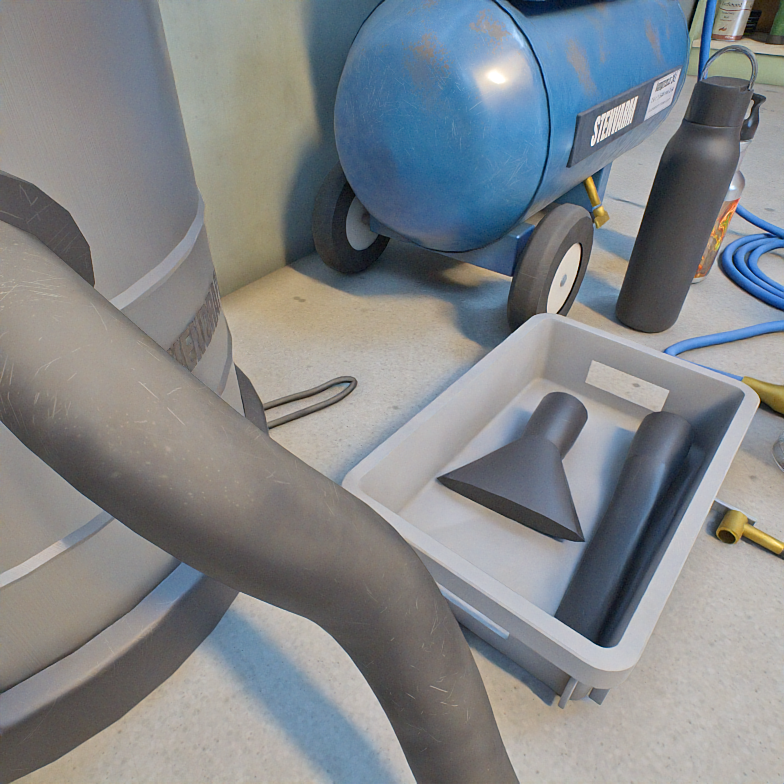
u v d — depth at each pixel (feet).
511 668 1.151
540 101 1.544
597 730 1.062
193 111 1.891
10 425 0.345
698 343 2.021
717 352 2.041
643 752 1.035
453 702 0.515
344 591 0.418
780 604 1.268
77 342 0.338
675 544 1.097
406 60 1.545
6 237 0.400
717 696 1.113
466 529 1.400
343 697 1.104
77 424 0.327
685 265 1.936
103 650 0.815
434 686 0.501
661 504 1.468
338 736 1.050
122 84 0.612
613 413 1.746
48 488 0.661
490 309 2.259
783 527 1.435
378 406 1.787
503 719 1.076
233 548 0.360
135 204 0.659
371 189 1.837
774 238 2.735
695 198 1.788
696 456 1.606
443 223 1.758
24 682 0.770
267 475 0.371
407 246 2.710
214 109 1.950
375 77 1.622
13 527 0.649
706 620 1.237
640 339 2.102
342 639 0.466
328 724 1.066
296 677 1.132
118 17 0.596
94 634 0.820
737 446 1.312
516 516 1.402
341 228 2.236
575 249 1.914
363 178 1.834
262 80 2.059
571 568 1.316
